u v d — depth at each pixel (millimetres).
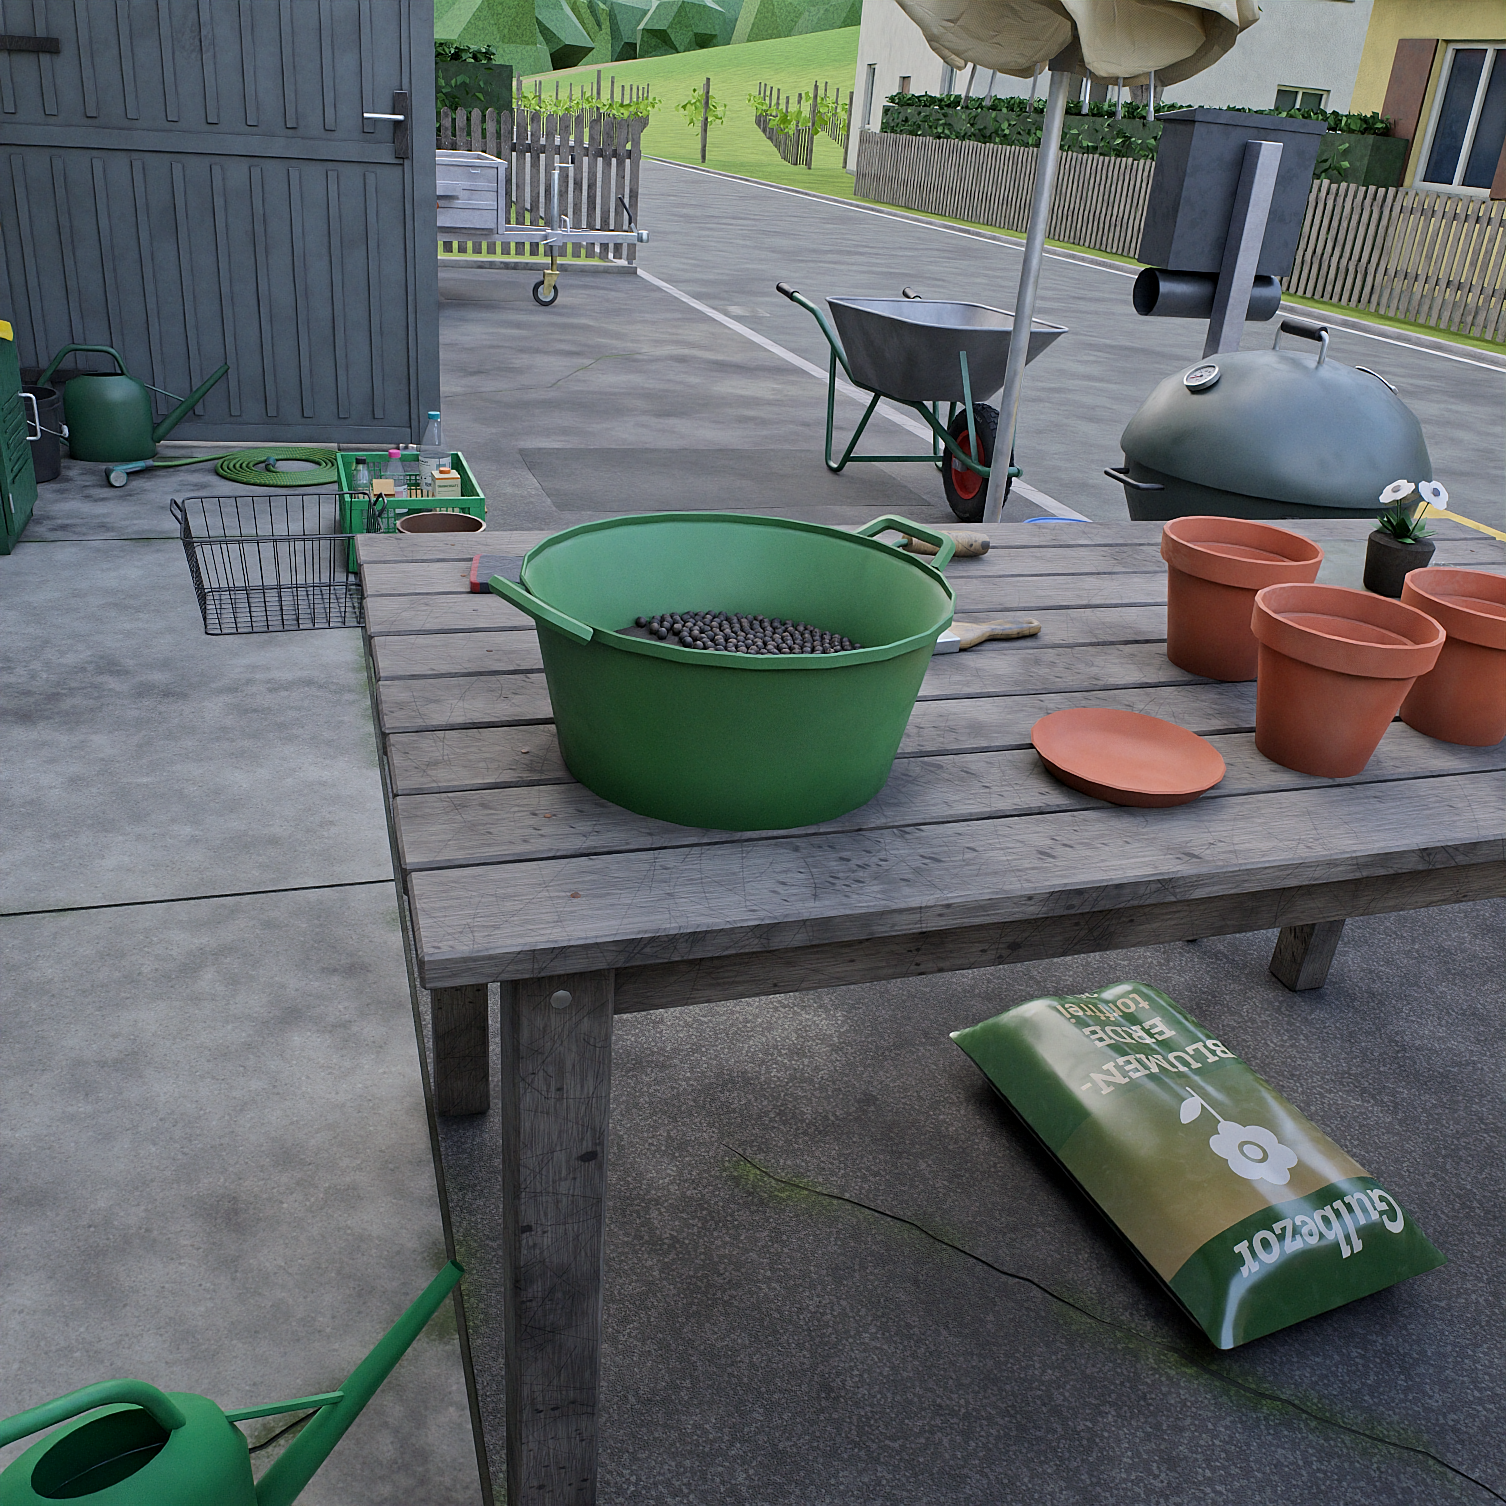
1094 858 896
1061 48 2354
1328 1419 1359
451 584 1291
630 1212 1553
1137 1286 1505
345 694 2792
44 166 4048
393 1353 1142
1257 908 1010
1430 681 1112
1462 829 977
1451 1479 1301
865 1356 1394
